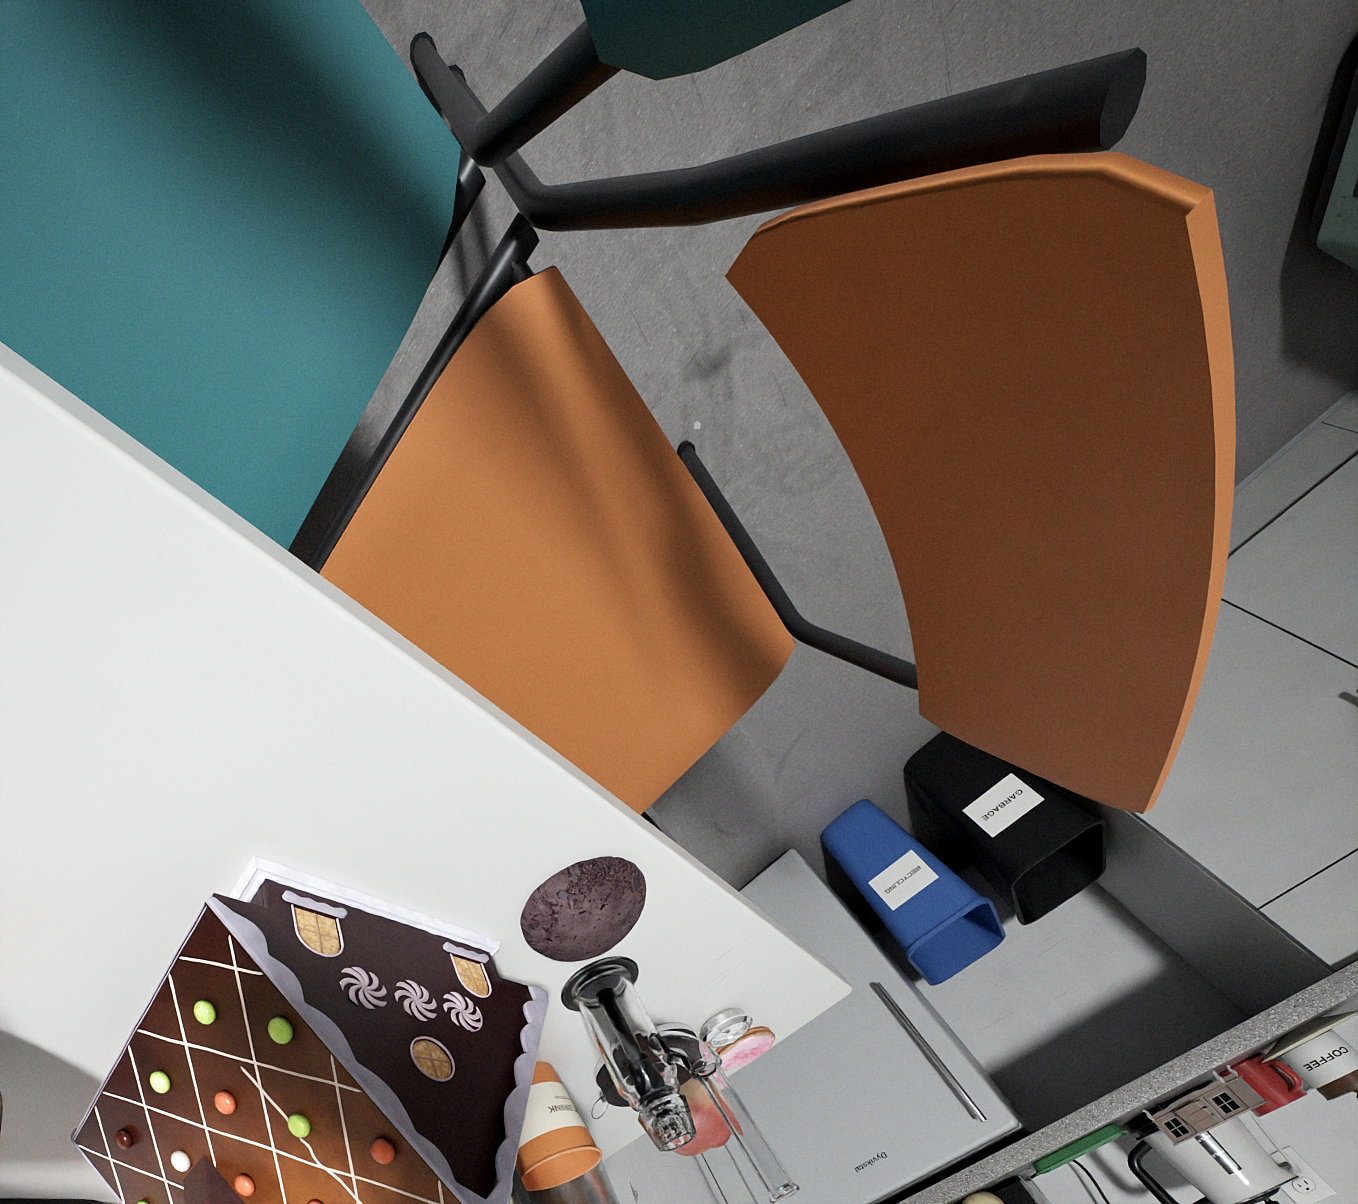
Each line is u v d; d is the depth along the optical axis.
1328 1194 1.241
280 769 0.258
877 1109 1.329
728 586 0.572
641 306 0.716
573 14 0.533
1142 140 0.723
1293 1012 0.941
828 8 0.157
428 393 0.398
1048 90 0.171
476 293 0.380
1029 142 0.180
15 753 0.218
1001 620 0.383
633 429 0.450
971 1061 1.293
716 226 0.679
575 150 0.602
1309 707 1.021
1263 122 0.741
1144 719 0.360
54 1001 0.312
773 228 0.234
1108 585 0.302
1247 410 1.066
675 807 1.407
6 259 0.303
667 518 0.510
